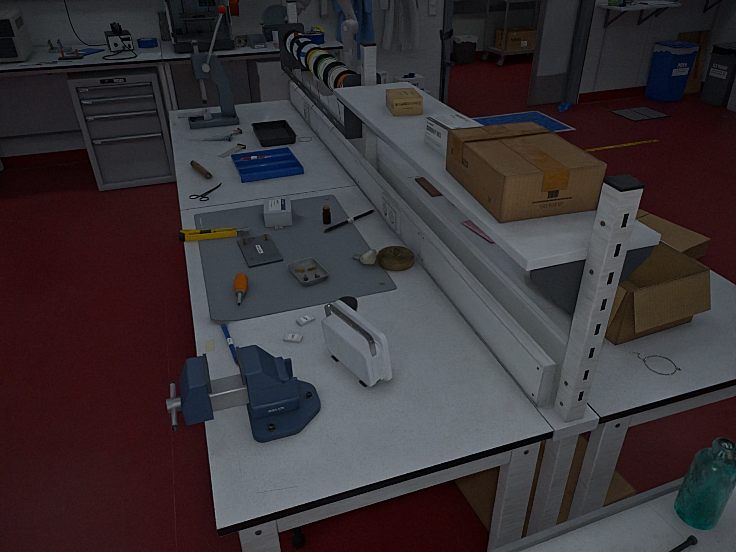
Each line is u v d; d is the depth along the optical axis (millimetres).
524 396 1101
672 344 1230
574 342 969
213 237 1661
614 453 1140
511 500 1105
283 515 903
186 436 2199
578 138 5092
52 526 1883
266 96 4250
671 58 5763
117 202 4051
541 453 1732
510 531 1164
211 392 960
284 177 2060
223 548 1806
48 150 4637
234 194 1937
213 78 2506
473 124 1249
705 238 3267
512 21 7919
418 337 1260
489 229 964
